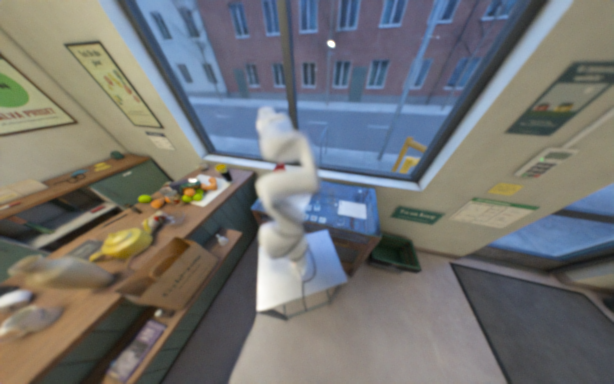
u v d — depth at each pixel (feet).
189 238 3.139
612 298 4.219
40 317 1.799
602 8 1.546
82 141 5.103
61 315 1.941
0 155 3.921
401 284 4.707
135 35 3.233
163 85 3.852
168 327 2.377
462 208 3.732
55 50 3.707
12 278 2.302
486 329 3.854
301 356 3.514
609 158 2.346
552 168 2.578
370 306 4.265
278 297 2.069
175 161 5.802
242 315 4.121
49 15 3.137
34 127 4.272
